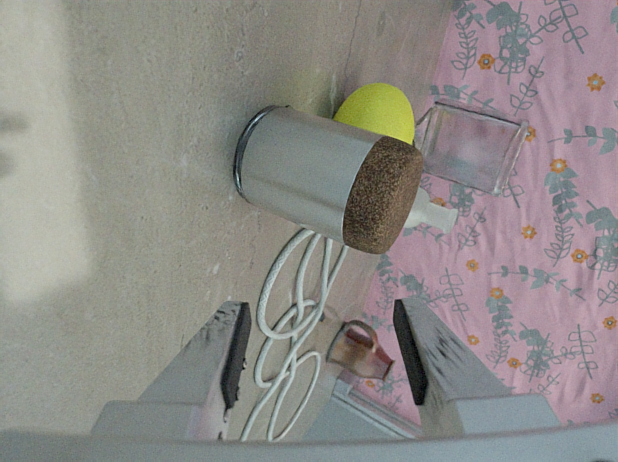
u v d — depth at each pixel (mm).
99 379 187
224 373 84
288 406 553
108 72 131
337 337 637
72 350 164
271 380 425
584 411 582
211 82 178
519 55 477
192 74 166
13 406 144
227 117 198
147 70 145
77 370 171
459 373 76
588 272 517
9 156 111
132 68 138
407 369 92
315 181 191
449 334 89
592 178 477
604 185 471
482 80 515
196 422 64
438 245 639
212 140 195
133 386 214
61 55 113
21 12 97
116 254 168
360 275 626
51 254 138
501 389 70
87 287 160
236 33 178
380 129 268
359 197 180
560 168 496
